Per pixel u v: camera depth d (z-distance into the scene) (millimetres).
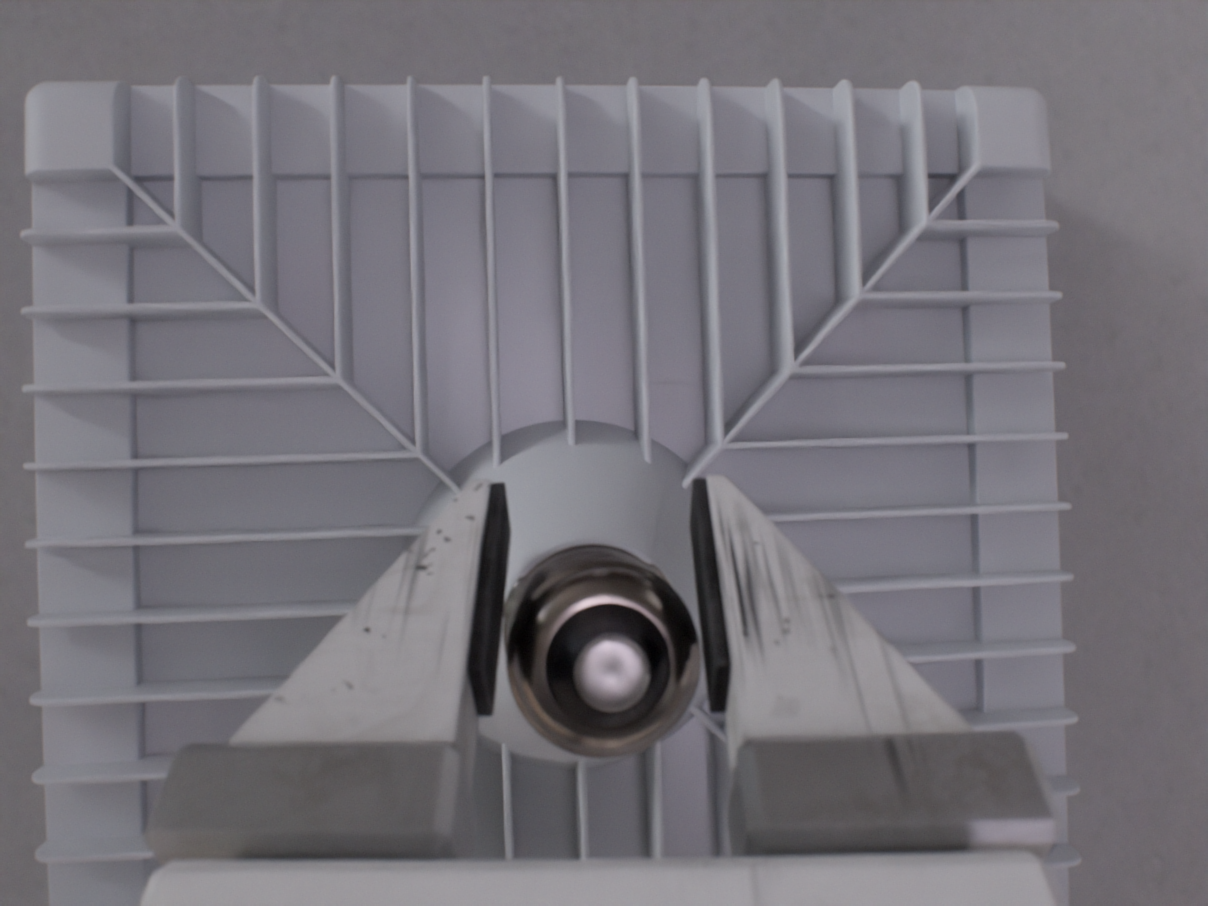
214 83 204
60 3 201
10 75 200
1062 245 221
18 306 199
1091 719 219
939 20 220
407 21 208
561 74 211
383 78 207
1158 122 224
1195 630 222
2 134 199
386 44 207
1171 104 225
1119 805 220
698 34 214
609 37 212
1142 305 223
